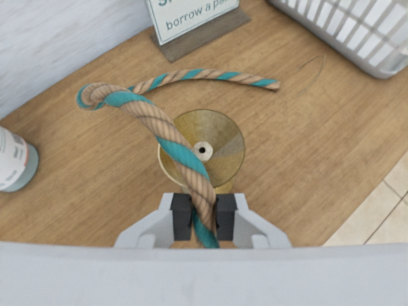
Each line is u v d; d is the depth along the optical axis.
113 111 0.254
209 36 0.292
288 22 0.298
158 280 0.053
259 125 0.241
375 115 0.241
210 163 0.168
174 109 0.252
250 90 0.258
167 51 0.285
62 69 0.286
